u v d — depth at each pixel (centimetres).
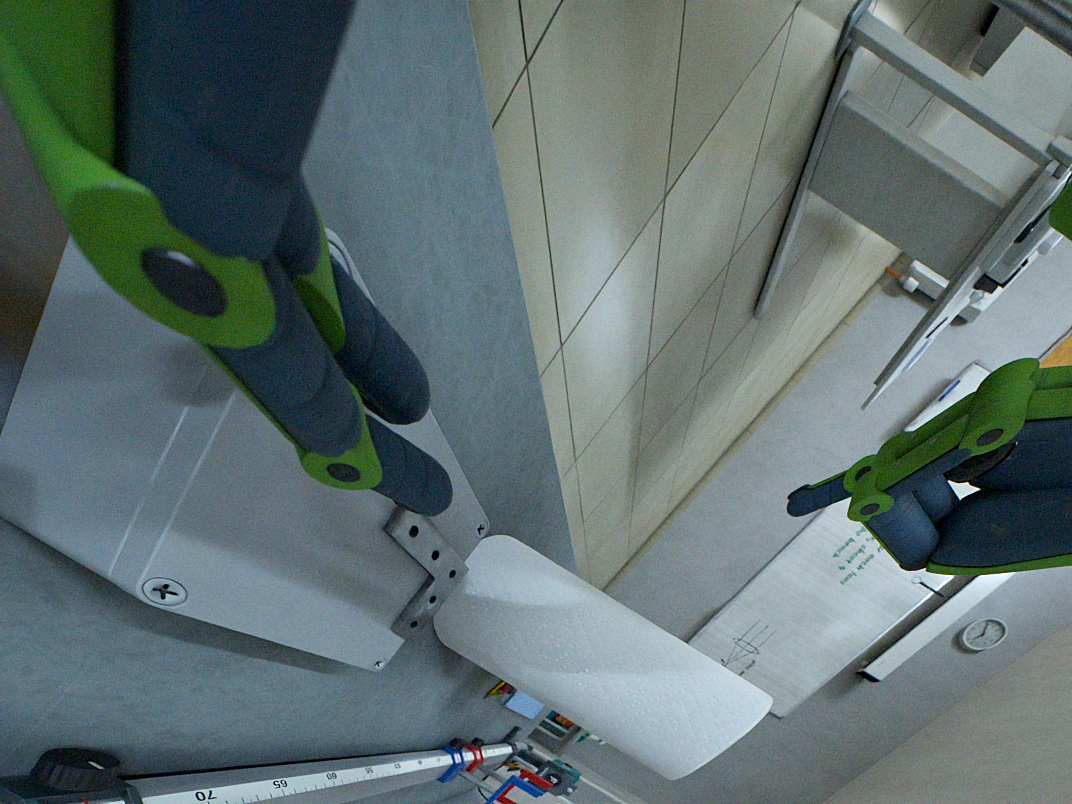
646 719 28.5
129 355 8.8
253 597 12.8
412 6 9.3
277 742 27.5
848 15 94.1
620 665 27.1
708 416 207.3
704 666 27.9
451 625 29.6
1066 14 48.8
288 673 23.1
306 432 6.0
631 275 104.9
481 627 28.5
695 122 86.7
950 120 107.0
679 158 90.2
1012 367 11.8
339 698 29.0
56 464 9.6
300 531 12.2
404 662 31.9
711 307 140.0
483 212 13.3
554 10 58.9
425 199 12.0
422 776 48.3
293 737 28.4
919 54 95.7
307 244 5.0
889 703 302.0
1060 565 16.2
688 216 103.9
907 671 294.3
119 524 9.8
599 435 148.8
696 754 29.0
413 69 10.0
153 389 8.9
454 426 18.8
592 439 147.7
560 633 27.0
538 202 76.3
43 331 8.9
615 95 72.4
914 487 14.4
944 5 113.5
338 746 34.4
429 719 45.6
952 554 17.3
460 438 19.5
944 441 12.8
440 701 43.9
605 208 86.5
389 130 10.5
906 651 276.5
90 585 13.2
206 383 8.8
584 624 26.8
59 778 15.1
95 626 14.2
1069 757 193.6
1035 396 11.4
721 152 96.9
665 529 288.8
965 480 16.6
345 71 9.3
